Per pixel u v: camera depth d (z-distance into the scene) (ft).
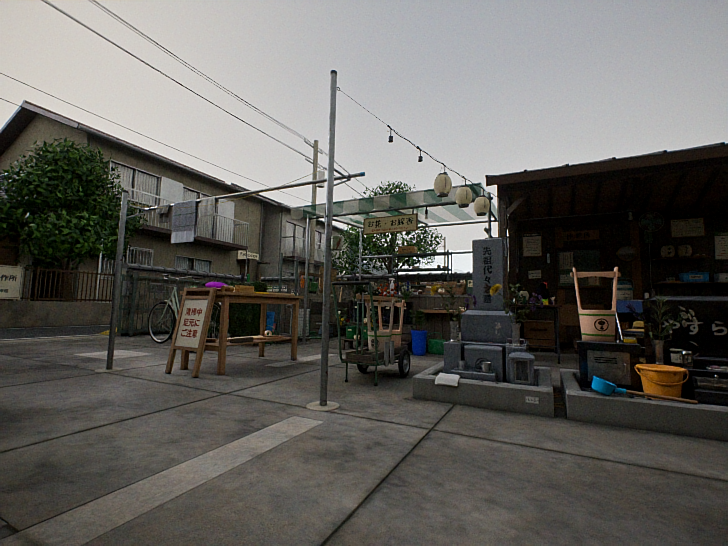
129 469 4.522
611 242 19.819
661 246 18.817
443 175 11.366
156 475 4.379
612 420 6.661
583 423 6.760
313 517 3.578
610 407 6.695
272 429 6.083
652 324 7.655
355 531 3.369
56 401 7.499
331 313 27.466
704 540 3.343
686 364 7.325
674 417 6.275
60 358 13.081
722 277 17.105
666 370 6.694
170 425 6.176
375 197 17.171
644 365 7.356
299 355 15.170
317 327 25.661
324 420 6.619
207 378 10.119
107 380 9.596
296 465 4.733
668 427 6.298
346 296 27.471
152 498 3.864
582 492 4.183
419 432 6.086
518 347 8.268
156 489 4.051
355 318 18.425
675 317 8.061
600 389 6.780
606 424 6.696
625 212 17.941
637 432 6.316
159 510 3.643
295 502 3.843
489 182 14.147
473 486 4.271
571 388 7.368
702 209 18.124
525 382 7.696
